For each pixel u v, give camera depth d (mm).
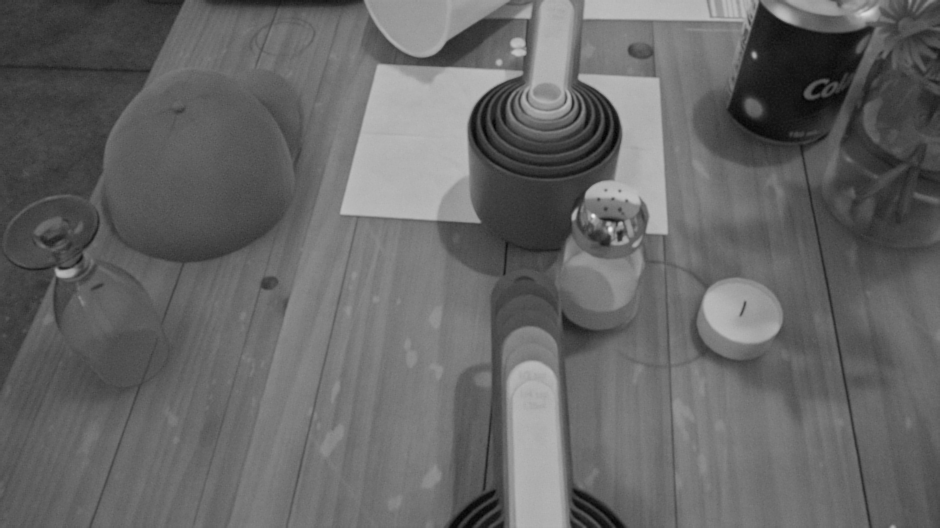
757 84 463
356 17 1039
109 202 822
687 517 358
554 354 325
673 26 557
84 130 1626
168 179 776
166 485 678
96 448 699
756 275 434
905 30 303
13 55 1773
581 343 412
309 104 946
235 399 724
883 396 390
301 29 1028
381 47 551
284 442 384
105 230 842
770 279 432
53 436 706
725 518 358
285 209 848
